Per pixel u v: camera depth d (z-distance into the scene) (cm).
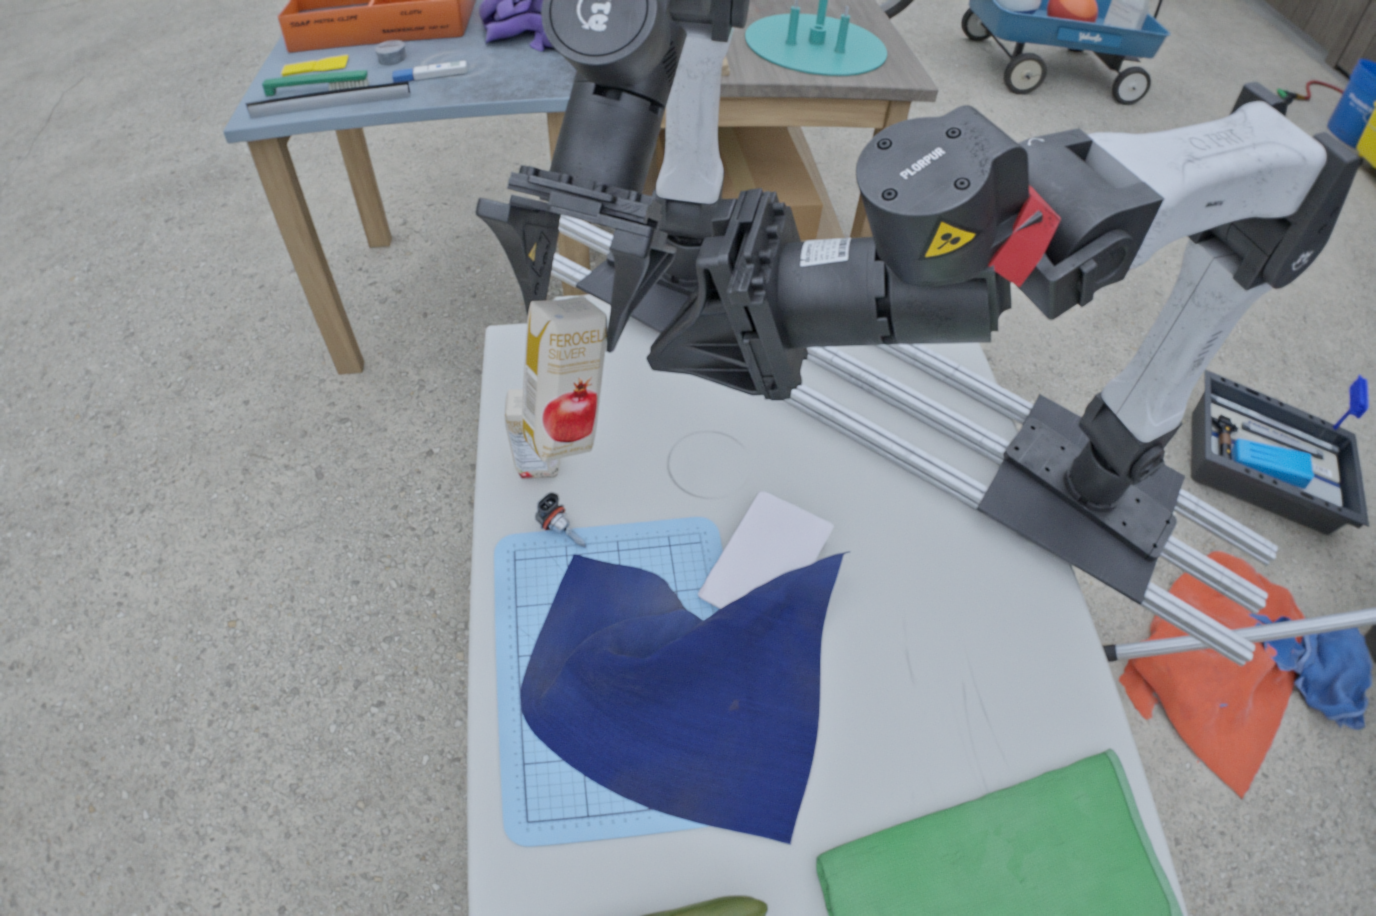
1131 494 79.7
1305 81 348.8
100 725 129.8
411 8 139.3
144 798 122.9
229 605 147.7
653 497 81.0
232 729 132.8
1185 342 57.6
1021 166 31.4
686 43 66.9
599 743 65.2
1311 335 217.0
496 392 88.2
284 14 138.8
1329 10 363.5
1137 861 59.5
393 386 183.9
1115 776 63.5
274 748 131.6
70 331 191.4
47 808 118.7
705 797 63.0
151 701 134.0
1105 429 69.8
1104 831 61.2
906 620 74.1
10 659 135.0
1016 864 59.6
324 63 138.3
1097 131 279.3
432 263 210.6
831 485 83.0
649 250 45.2
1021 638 73.3
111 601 145.5
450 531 161.5
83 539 153.5
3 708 128.7
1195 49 349.9
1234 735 139.7
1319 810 130.3
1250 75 339.9
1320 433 178.4
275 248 213.3
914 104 277.5
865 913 56.4
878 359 94.2
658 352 47.6
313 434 174.3
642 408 87.8
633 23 35.1
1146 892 57.9
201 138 250.3
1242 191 40.4
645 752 65.0
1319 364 209.1
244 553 155.0
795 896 58.8
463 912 118.1
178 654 140.4
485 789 62.7
